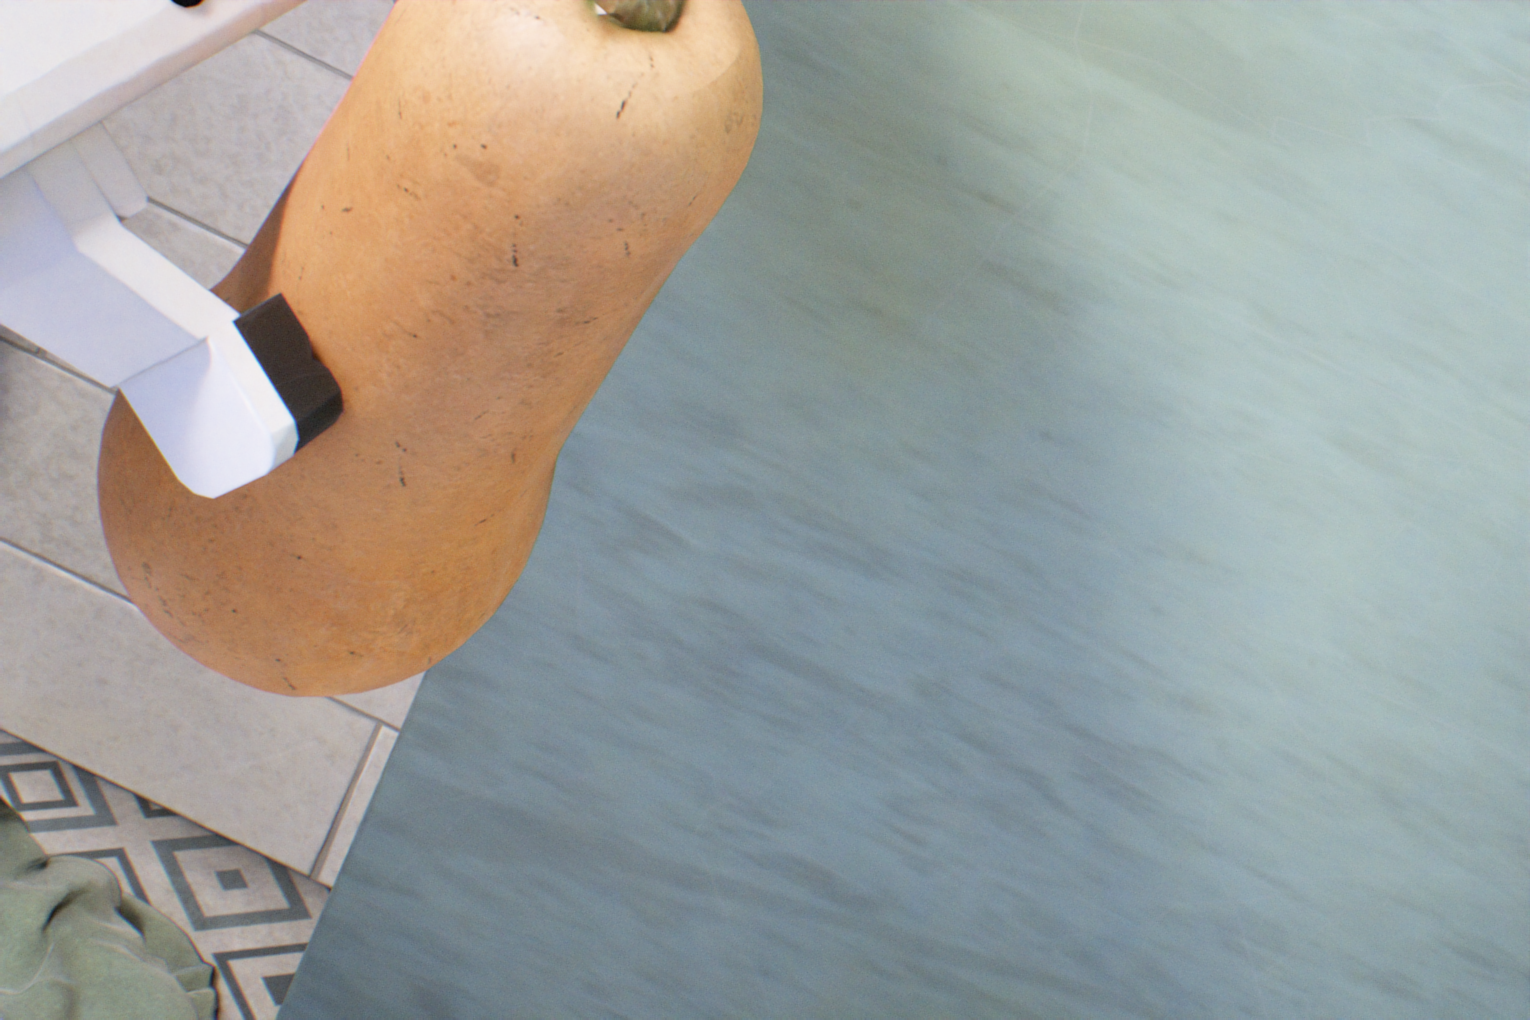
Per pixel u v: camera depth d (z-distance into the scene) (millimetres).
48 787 2175
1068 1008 834
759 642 811
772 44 755
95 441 2101
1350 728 793
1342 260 751
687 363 787
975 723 809
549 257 552
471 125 543
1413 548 774
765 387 786
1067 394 774
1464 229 744
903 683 808
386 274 560
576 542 809
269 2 571
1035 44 744
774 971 844
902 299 772
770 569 803
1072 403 775
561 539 809
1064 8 740
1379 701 789
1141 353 767
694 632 813
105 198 550
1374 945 813
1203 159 748
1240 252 754
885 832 824
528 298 557
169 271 554
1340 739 795
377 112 555
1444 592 777
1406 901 808
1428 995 816
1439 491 768
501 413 575
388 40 556
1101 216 757
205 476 567
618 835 837
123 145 2024
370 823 847
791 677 813
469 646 824
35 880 2036
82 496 2117
